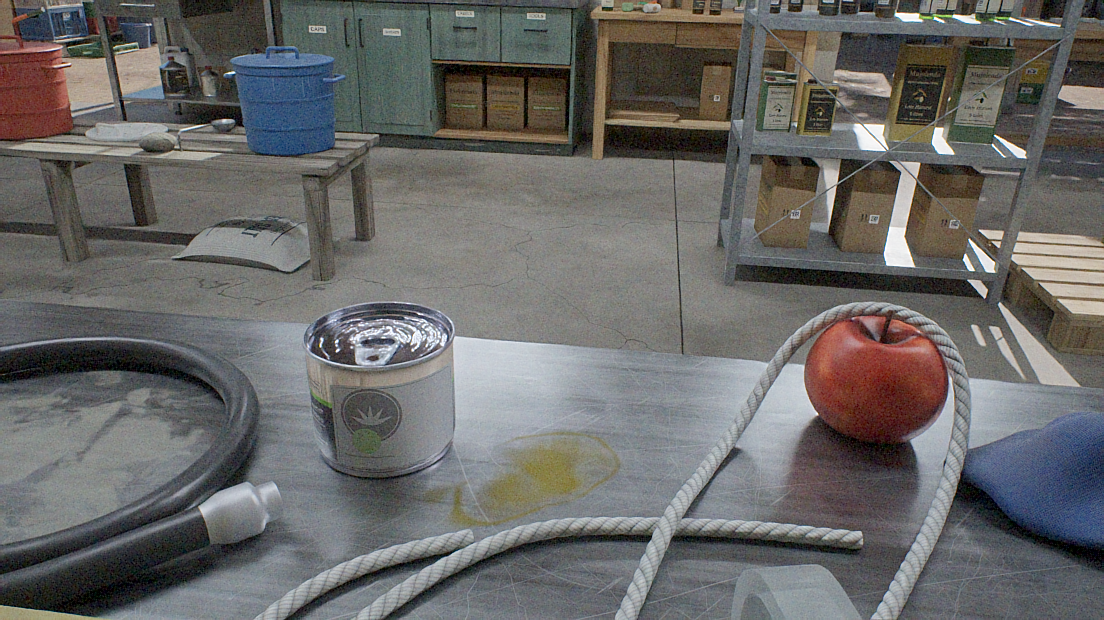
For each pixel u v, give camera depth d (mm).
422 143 4733
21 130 2903
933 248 2858
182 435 424
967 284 2964
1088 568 347
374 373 368
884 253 2898
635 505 380
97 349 484
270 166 2685
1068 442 372
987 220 3699
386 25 4425
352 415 379
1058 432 378
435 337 405
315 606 317
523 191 3962
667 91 5070
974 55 2648
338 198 3779
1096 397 484
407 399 379
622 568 341
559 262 3074
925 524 362
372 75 4550
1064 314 2451
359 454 387
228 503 339
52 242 3145
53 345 481
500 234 3358
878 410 408
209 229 3008
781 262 2835
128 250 3084
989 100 2688
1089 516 357
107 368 489
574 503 380
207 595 321
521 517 370
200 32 5316
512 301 2724
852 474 406
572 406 461
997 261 2723
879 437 420
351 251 3131
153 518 344
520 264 3045
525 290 2814
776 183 2832
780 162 2848
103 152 2773
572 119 4528
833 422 430
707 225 3535
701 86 5030
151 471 395
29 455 405
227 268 2938
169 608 314
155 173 4108
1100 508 359
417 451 394
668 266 3062
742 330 2556
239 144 2973
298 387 473
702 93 4559
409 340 400
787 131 2858
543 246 3235
